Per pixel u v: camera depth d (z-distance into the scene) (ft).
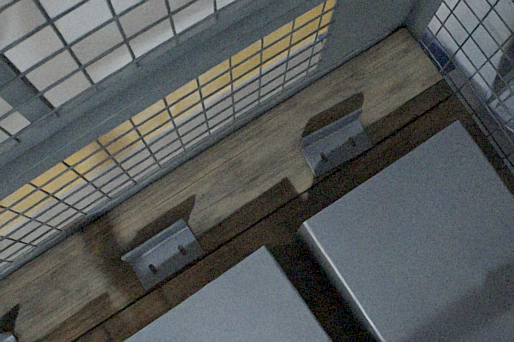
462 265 2.980
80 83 4.141
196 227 3.520
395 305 2.936
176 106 4.119
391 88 3.710
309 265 3.491
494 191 3.056
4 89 1.740
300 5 2.321
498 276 2.972
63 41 1.681
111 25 4.230
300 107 3.674
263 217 3.541
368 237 2.998
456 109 3.694
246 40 2.321
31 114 1.982
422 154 3.086
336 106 3.680
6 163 2.143
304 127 3.650
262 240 3.513
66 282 3.442
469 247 2.998
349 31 3.264
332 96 3.692
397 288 2.952
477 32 4.279
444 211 3.031
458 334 2.913
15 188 2.236
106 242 3.492
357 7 2.980
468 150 3.096
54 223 3.949
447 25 4.283
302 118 3.661
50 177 4.007
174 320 2.901
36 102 1.931
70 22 4.230
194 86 4.150
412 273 2.967
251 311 2.917
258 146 3.621
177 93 4.138
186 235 3.494
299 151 3.621
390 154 3.629
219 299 2.925
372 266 2.971
